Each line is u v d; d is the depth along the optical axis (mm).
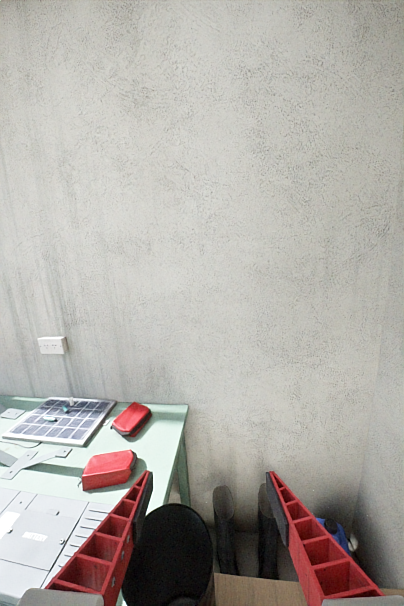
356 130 626
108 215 779
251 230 726
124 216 772
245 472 940
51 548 400
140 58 659
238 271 760
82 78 693
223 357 836
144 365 890
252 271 754
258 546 924
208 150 691
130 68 669
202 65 642
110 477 564
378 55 579
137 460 646
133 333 866
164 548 275
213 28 617
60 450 608
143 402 930
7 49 702
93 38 663
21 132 756
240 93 646
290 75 619
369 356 762
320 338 771
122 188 752
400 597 60
